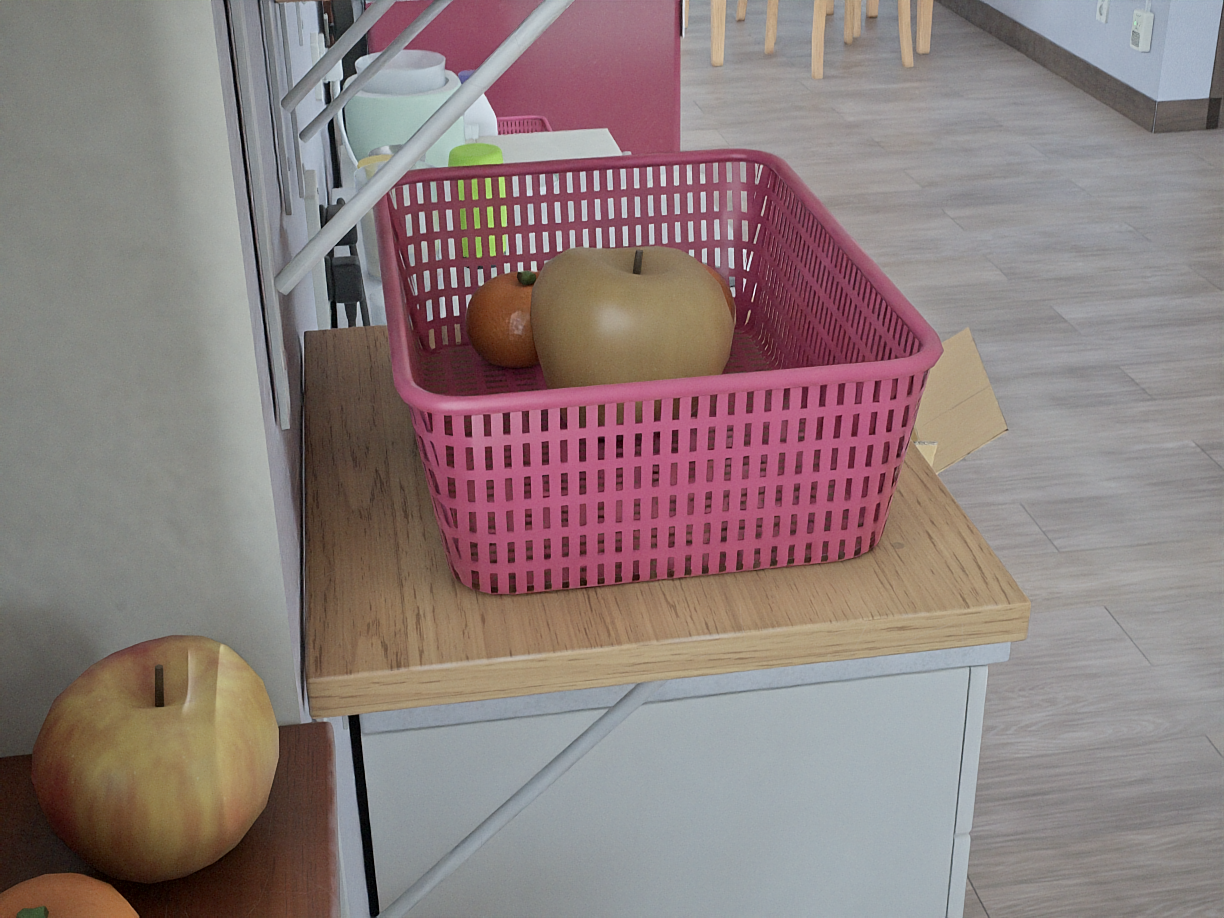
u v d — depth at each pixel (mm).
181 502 585
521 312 877
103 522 583
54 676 608
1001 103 5692
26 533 580
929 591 699
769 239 924
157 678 534
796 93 5854
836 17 6910
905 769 1294
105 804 510
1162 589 2895
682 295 778
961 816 1328
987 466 3316
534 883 1284
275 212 803
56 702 539
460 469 661
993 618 691
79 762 513
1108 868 2263
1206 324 3940
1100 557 2995
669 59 3266
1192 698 2608
